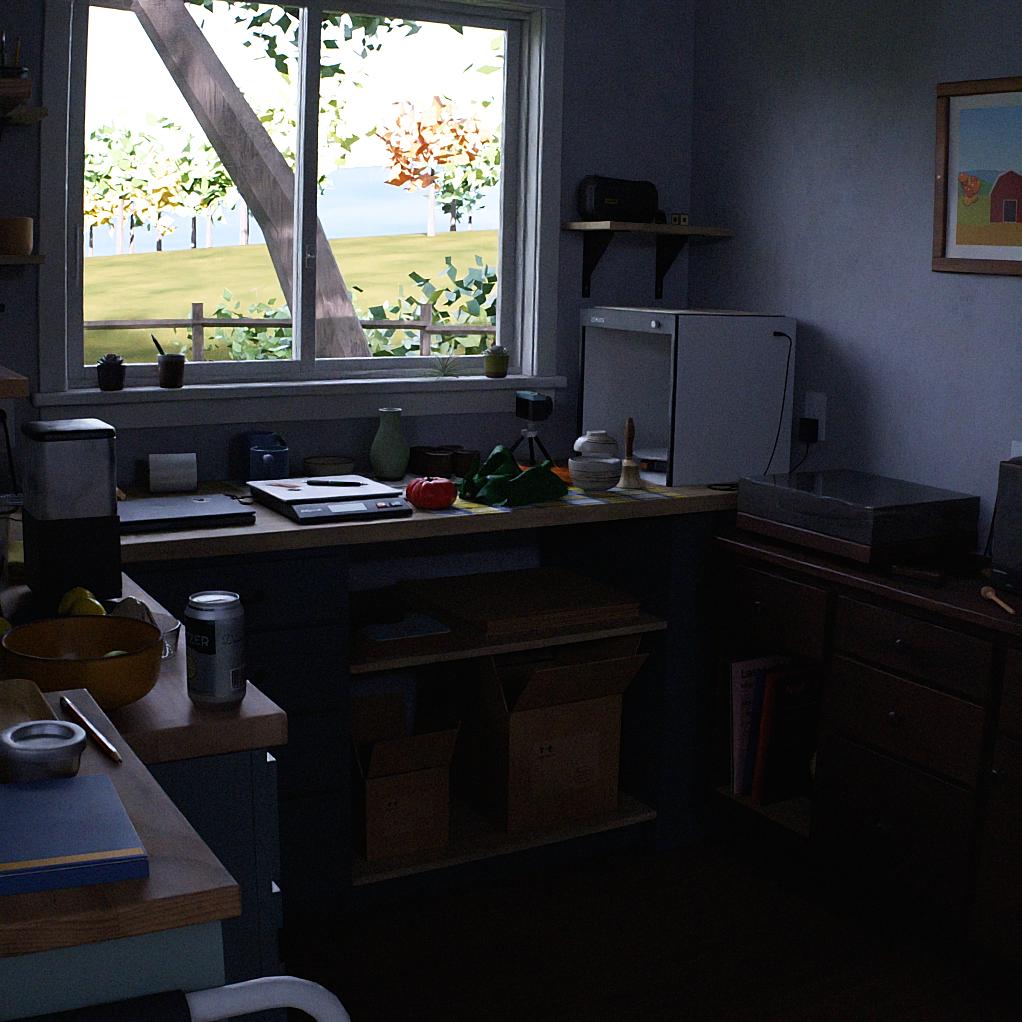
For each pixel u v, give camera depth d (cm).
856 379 312.1
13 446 278.5
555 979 254.0
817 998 246.1
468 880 294.6
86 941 78.7
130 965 81.3
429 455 310.7
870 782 257.3
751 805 297.9
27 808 89.9
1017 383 270.1
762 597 283.5
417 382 322.9
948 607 236.4
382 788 280.4
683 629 307.5
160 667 142.4
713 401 313.5
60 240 275.6
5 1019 77.2
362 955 261.1
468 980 252.8
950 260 280.9
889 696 251.9
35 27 266.1
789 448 328.4
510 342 349.2
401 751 278.1
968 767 234.7
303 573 254.6
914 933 271.7
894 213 297.0
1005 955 227.2
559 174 337.4
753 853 314.2
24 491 184.4
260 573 250.0
